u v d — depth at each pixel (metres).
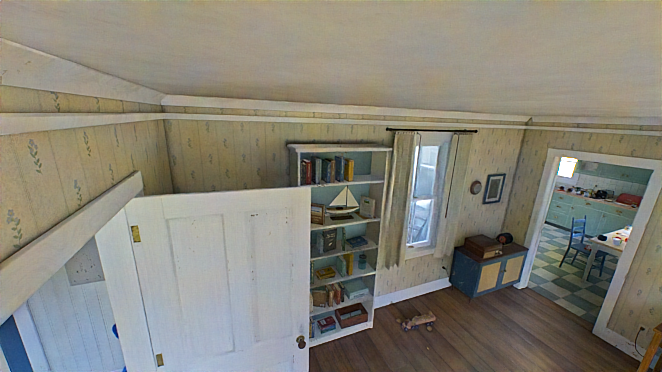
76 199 0.755
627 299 2.829
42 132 0.635
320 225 2.459
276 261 1.538
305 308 1.700
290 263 1.578
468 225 3.730
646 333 2.713
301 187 1.464
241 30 0.364
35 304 1.941
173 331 1.416
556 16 0.277
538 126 3.488
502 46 0.393
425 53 0.451
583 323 3.258
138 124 1.365
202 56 0.545
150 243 1.256
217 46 0.457
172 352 1.446
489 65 0.526
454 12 0.277
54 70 0.647
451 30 0.332
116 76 0.938
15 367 1.999
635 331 2.790
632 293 2.790
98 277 1.971
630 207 5.075
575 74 0.583
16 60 0.526
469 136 3.033
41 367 2.050
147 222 1.227
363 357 2.686
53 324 2.021
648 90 0.783
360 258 2.860
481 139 3.368
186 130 2.031
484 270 3.388
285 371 1.790
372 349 2.783
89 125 0.845
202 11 0.301
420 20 0.303
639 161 2.660
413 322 3.038
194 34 0.392
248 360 1.646
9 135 0.537
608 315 2.971
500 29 0.322
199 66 0.666
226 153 2.191
